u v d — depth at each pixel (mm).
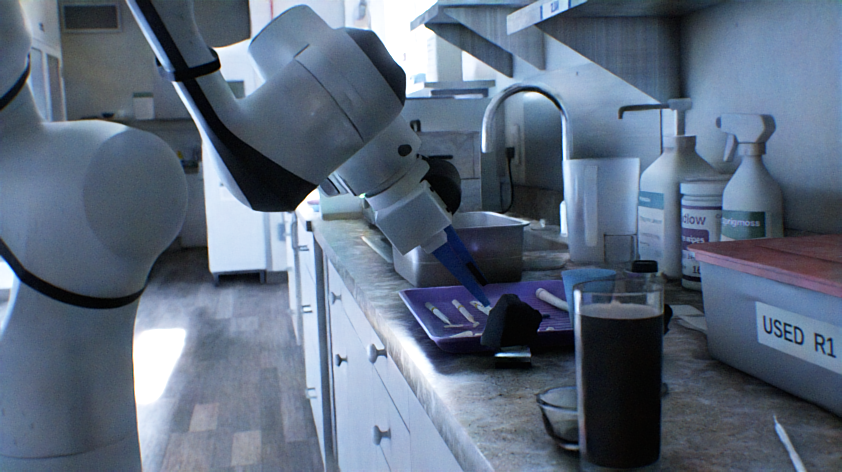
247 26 10548
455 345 1030
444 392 886
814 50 1285
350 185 885
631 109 1497
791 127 1351
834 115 1249
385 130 861
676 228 1469
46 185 626
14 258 649
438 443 1116
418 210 872
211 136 735
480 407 833
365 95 755
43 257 641
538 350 1041
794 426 747
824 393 777
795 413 780
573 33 1643
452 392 885
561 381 908
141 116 10445
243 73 7323
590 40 1650
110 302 671
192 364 4865
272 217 7467
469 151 2428
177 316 6251
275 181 747
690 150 1500
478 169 2438
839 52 1231
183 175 677
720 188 1336
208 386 4410
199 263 9000
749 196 1234
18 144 660
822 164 1282
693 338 1069
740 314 898
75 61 10260
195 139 10575
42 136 653
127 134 640
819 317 770
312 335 3247
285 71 765
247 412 3959
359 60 751
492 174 2912
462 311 1236
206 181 7363
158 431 3744
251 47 835
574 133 2256
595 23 1648
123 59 10348
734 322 912
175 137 10533
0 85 649
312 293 3078
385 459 1659
